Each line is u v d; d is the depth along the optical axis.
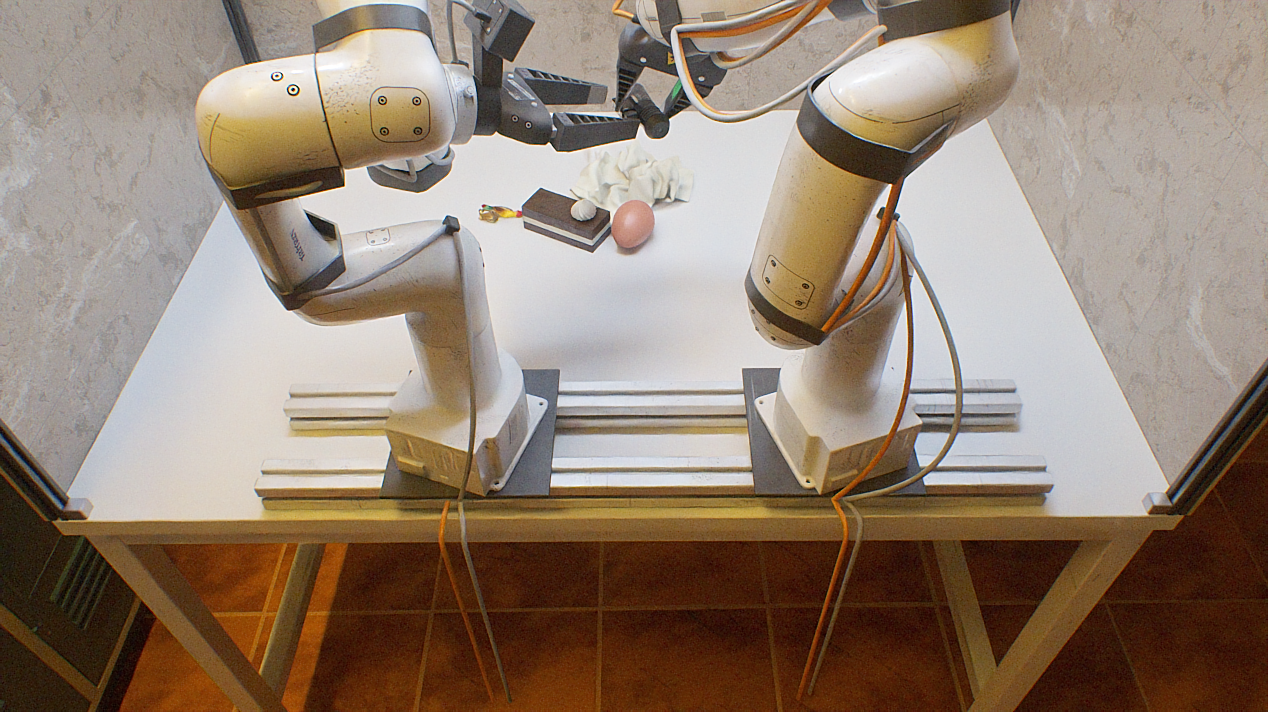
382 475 0.950
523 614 1.731
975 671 1.421
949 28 0.583
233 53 1.384
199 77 1.278
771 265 0.681
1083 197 1.152
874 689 1.622
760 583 1.771
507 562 1.811
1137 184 1.027
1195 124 0.919
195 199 1.263
